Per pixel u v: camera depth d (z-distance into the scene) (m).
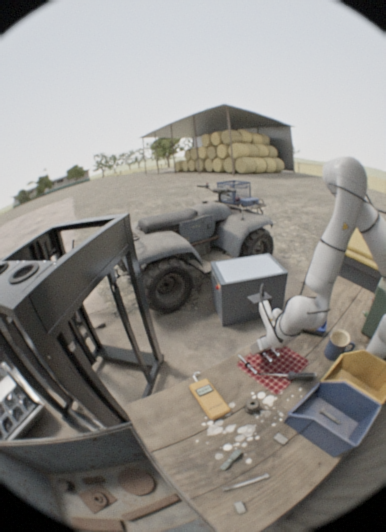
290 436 0.379
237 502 0.200
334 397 0.415
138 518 0.332
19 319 0.423
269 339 0.563
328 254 0.373
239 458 0.350
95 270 0.858
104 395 0.822
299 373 0.565
